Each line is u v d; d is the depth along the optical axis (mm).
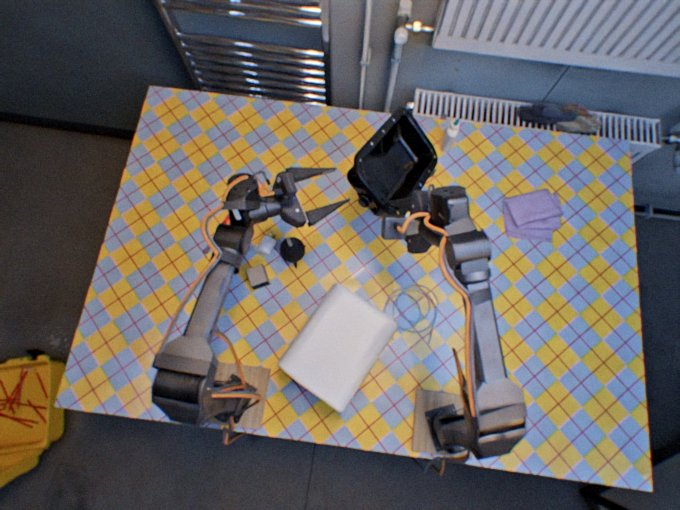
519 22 1020
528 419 1071
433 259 1184
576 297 1156
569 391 1090
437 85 1471
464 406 669
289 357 894
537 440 1058
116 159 2241
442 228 716
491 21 1029
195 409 672
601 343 1123
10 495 1810
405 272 1174
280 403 1080
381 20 1242
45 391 1904
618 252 1191
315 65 1317
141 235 1201
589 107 1465
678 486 1541
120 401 1080
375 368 1104
